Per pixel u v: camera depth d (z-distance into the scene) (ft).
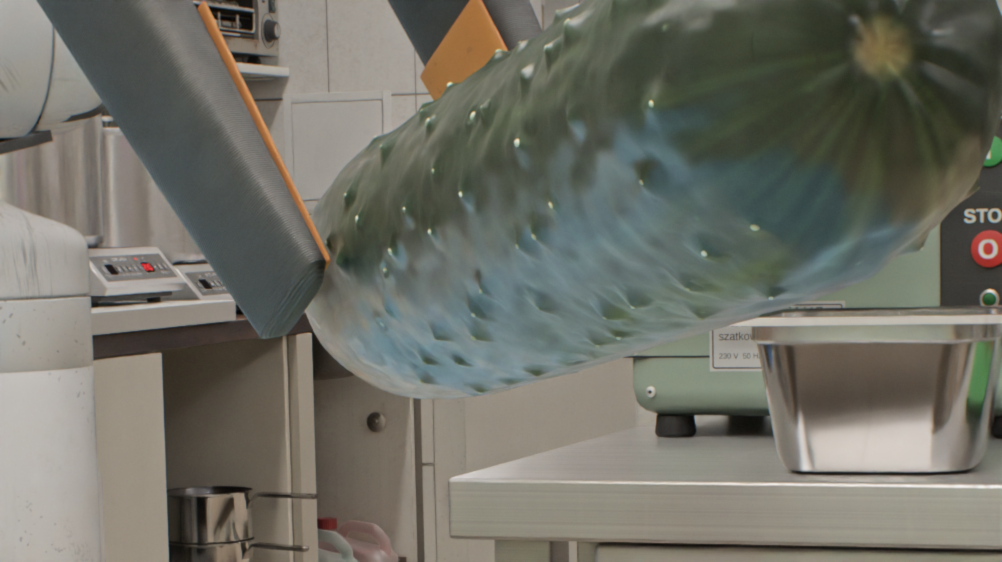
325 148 20.235
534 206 1.081
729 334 6.792
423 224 1.246
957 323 5.664
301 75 20.258
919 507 5.683
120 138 17.500
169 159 1.462
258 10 19.852
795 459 5.886
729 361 6.800
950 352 5.727
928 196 0.924
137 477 16.009
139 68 1.461
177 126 1.450
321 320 1.499
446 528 13.140
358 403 20.332
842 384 5.801
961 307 6.153
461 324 1.264
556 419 12.803
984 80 0.920
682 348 6.838
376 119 20.076
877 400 5.790
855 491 5.724
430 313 1.291
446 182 1.197
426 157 1.242
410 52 19.956
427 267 1.267
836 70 0.897
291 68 20.277
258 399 18.172
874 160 0.907
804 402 5.834
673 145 0.933
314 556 18.440
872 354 5.768
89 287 4.006
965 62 0.911
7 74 3.860
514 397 12.859
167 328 16.345
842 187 0.910
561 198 1.048
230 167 1.430
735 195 0.925
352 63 20.115
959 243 6.571
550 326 1.184
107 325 15.556
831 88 0.897
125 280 16.382
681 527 5.858
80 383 3.969
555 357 1.229
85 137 16.547
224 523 17.812
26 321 3.888
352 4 20.061
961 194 0.948
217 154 1.434
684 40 0.919
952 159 0.920
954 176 0.927
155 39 1.449
